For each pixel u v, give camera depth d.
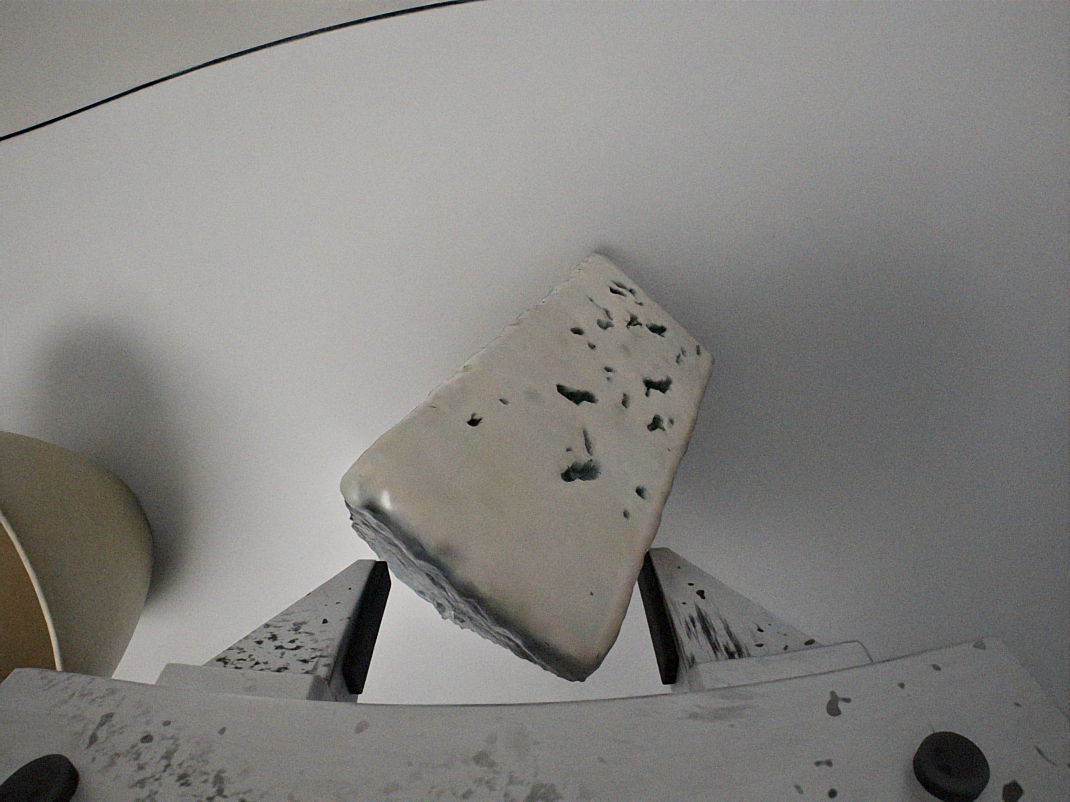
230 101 0.159
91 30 0.122
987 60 0.143
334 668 0.077
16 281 0.171
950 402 0.157
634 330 0.129
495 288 0.161
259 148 0.160
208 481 0.174
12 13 0.110
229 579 0.178
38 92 0.144
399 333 0.164
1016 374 0.154
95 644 0.121
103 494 0.147
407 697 0.178
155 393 0.172
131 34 0.129
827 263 0.155
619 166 0.155
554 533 0.080
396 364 0.166
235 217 0.163
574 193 0.157
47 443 0.144
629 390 0.113
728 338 0.159
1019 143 0.145
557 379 0.102
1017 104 0.144
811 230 0.154
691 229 0.156
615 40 0.151
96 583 0.126
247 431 0.171
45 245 0.169
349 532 0.173
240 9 0.133
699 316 0.159
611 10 0.150
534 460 0.087
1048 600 0.162
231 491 0.174
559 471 0.088
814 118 0.150
